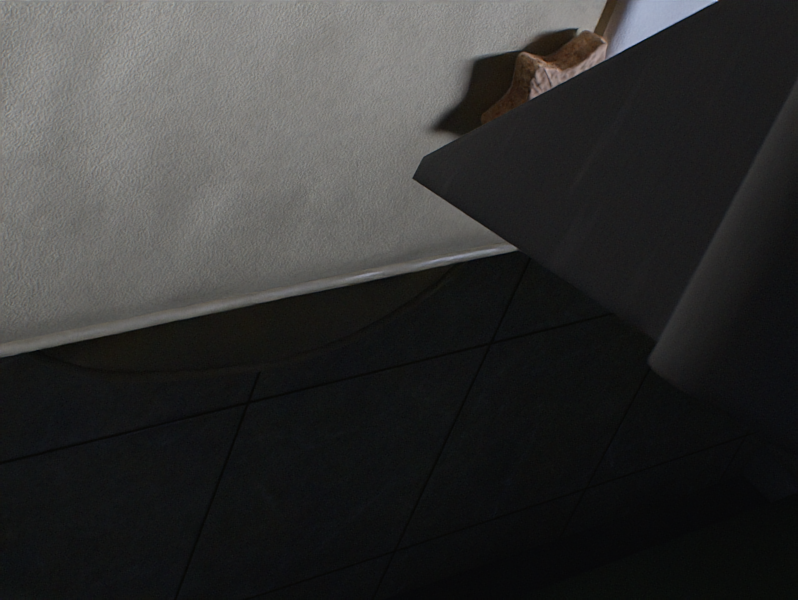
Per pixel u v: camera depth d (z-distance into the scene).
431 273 0.986
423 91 0.555
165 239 0.529
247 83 0.506
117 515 1.892
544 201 0.091
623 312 0.074
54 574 1.893
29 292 0.509
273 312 0.916
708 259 0.053
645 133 0.082
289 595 2.217
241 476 1.984
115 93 0.478
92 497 1.845
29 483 1.768
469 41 0.552
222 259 0.551
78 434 1.765
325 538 2.179
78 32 0.457
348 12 0.512
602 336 2.264
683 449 2.628
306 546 2.165
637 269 0.075
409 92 0.552
